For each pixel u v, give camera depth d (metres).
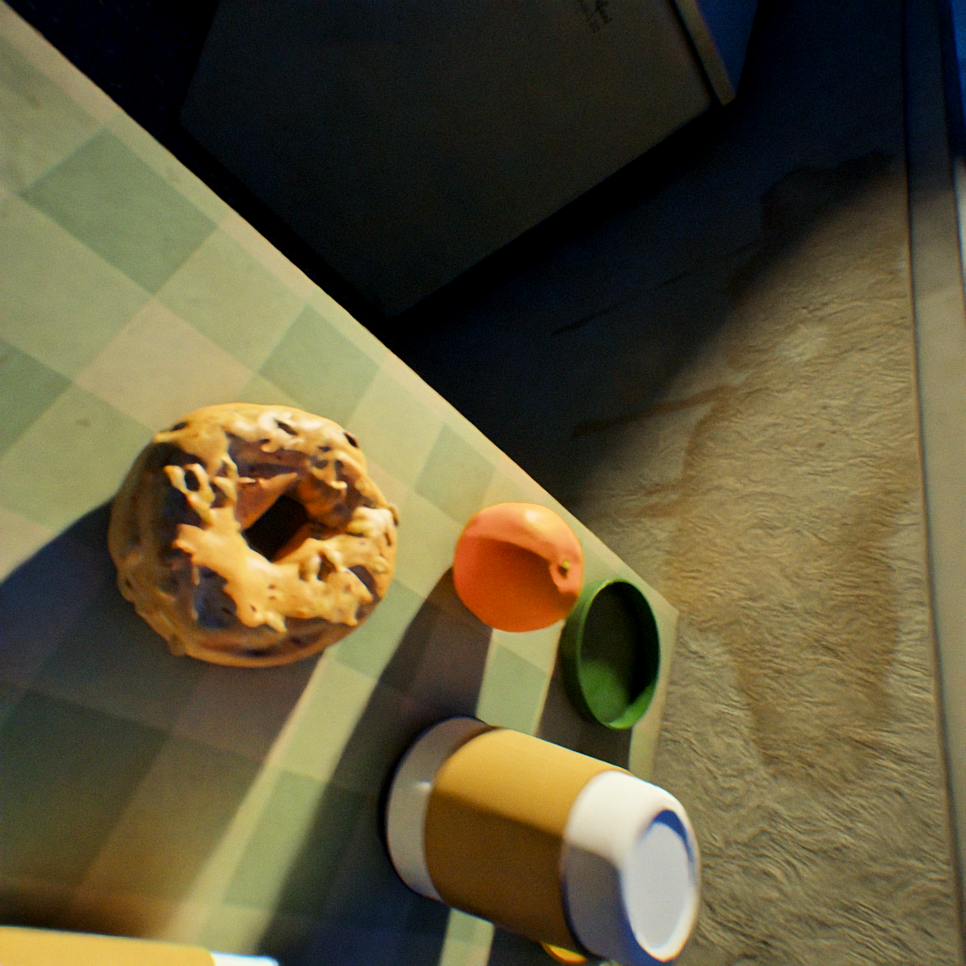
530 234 1.145
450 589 0.249
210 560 0.153
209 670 0.176
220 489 0.159
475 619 0.257
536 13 0.678
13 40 0.165
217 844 0.171
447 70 0.766
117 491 0.166
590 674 0.307
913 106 0.553
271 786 0.185
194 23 1.092
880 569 0.325
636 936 0.138
